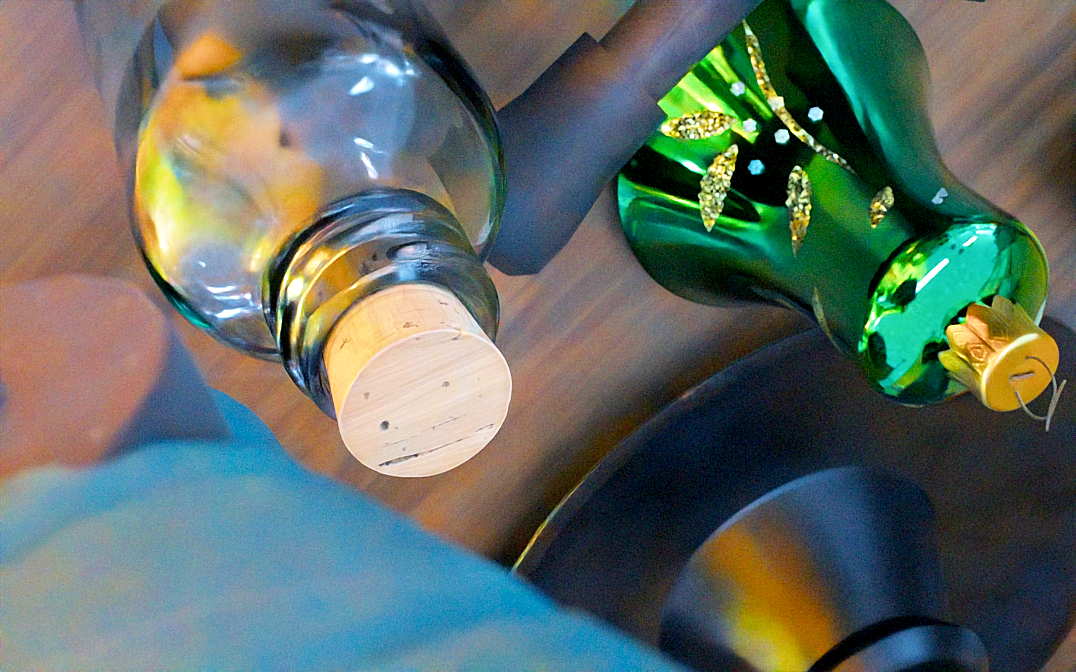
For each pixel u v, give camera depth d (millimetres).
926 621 279
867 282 196
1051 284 293
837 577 287
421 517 266
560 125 188
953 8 245
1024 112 264
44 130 199
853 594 285
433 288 122
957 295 192
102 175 206
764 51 220
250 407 238
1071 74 263
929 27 245
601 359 260
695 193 224
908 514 302
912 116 220
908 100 222
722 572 294
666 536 291
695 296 248
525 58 220
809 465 295
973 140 263
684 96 223
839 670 274
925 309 193
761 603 289
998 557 336
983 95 258
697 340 266
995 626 348
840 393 284
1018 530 332
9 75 193
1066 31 257
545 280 246
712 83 221
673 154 225
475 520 271
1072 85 264
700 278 237
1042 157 272
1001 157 268
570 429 267
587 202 194
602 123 188
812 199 210
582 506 265
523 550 281
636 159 229
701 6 187
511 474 268
